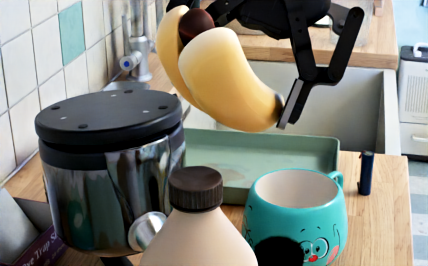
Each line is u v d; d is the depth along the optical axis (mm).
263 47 1659
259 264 639
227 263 491
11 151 1032
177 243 490
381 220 900
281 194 827
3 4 967
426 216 2601
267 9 489
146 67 1431
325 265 753
